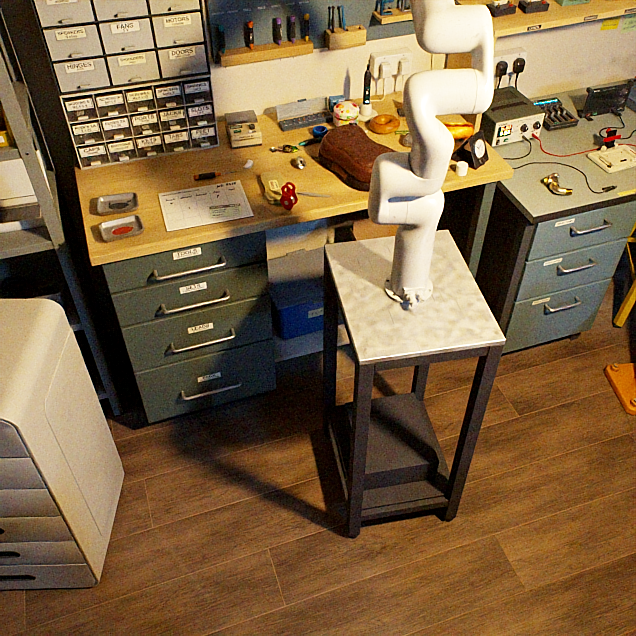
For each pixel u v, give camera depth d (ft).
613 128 8.297
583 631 6.632
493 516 7.464
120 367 8.964
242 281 6.893
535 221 7.113
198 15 6.303
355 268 5.976
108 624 6.661
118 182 6.803
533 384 8.772
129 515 7.464
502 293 8.077
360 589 6.893
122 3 6.027
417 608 6.765
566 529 7.364
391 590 6.887
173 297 6.732
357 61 7.746
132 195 6.559
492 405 8.532
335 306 6.632
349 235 9.508
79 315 7.145
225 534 7.306
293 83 7.664
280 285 8.265
